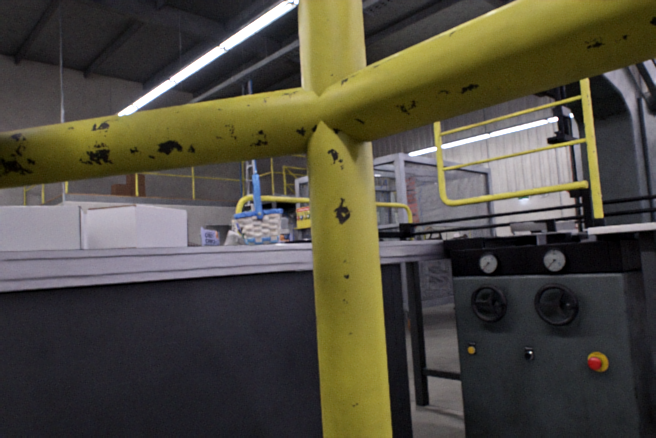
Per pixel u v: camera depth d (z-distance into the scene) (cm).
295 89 31.3
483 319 180.2
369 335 28.6
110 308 114.6
